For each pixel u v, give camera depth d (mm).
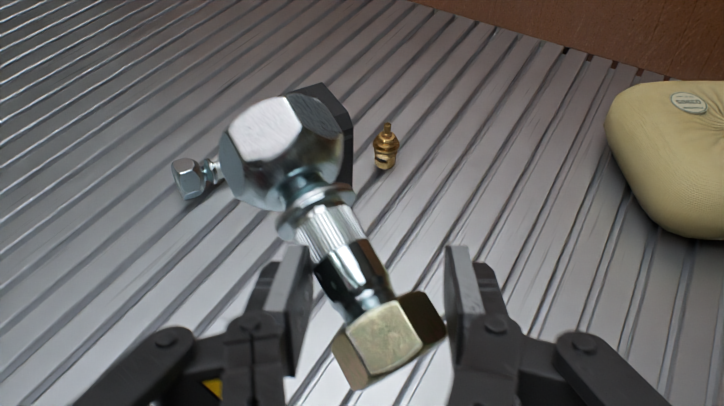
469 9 843
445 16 855
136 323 465
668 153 522
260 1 875
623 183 601
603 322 478
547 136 674
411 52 779
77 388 425
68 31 796
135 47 780
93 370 435
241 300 484
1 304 475
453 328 142
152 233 535
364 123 663
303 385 435
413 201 574
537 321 491
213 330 463
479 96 708
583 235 547
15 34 785
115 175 590
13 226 536
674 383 440
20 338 453
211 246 525
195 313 474
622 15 734
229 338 123
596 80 741
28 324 462
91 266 505
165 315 479
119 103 678
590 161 626
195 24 819
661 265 523
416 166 613
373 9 865
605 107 699
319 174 180
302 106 175
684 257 532
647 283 509
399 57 769
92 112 672
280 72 747
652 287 505
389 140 579
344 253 163
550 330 471
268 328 126
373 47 786
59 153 612
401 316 150
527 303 490
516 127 685
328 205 169
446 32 821
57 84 703
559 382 116
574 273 514
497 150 635
